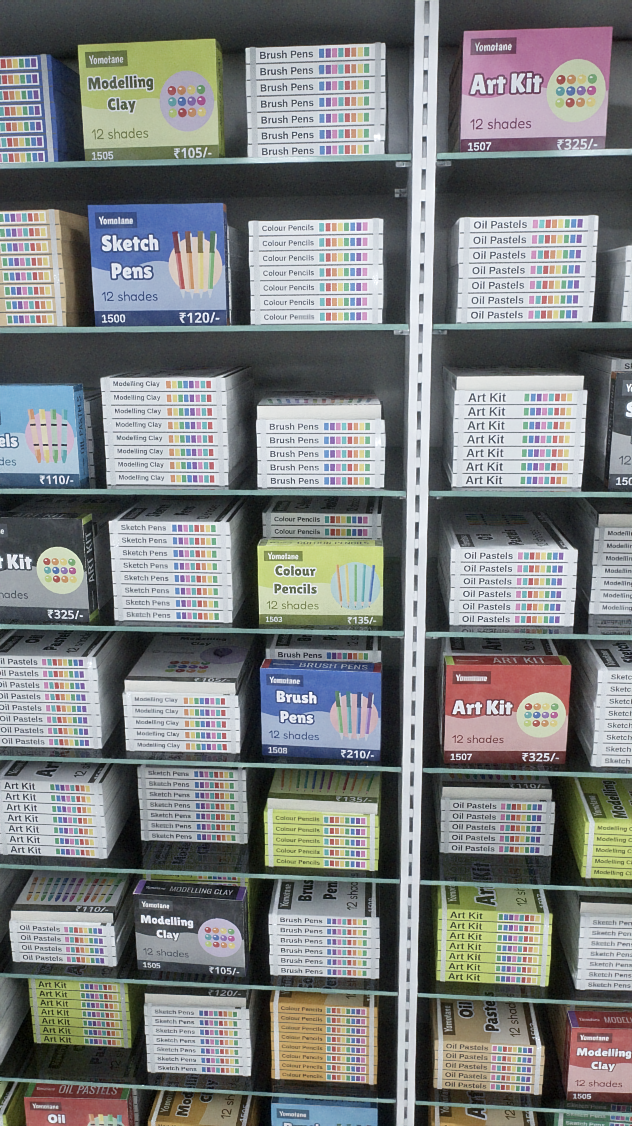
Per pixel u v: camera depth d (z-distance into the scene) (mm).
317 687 1517
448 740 1517
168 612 1507
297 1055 1710
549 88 1270
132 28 1525
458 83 1391
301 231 1343
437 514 1851
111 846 1661
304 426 1407
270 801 1587
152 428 1440
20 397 1435
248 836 1692
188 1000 1709
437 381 1786
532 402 1384
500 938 1616
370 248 1339
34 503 1714
